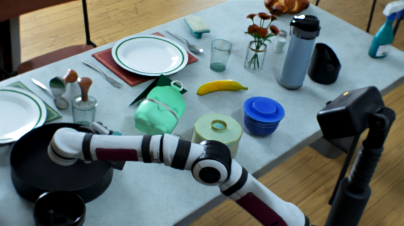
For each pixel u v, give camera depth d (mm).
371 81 2190
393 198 2819
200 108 1918
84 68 2004
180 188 1622
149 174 1648
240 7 2509
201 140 1689
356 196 996
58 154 1151
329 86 2125
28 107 1777
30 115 1752
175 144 1131
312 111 1990
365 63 2287
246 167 1726
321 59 2073
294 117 1950
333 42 2382
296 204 2698
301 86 2075
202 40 2254
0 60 2433
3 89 1814
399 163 3031
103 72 1981
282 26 2429
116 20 3766
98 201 1544
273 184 2781
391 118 919
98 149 1142
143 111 1688
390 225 2676
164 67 2055
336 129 929
